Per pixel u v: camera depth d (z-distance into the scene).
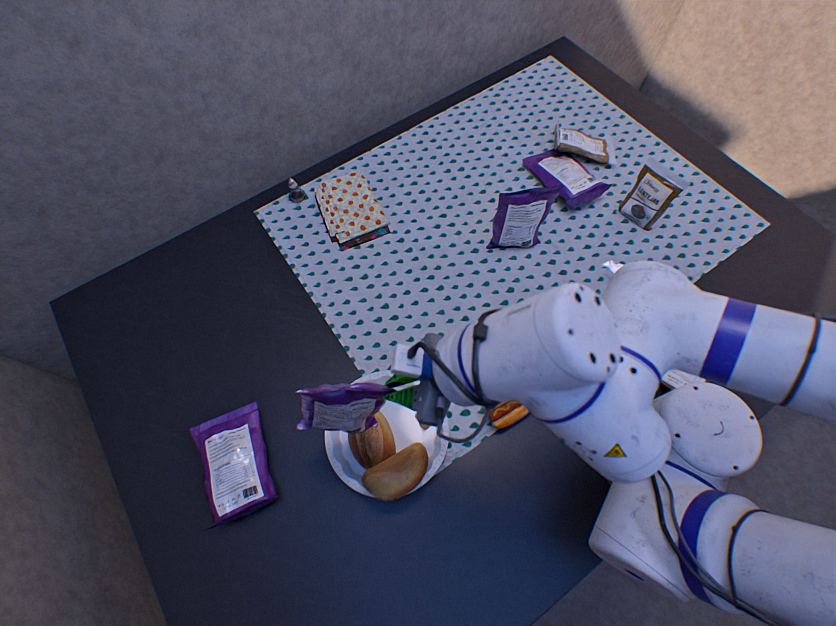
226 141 1.200
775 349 0.440
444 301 1.164
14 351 1.319
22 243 1.087
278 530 0.942
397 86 1.403
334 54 1.190
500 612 0.869
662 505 0.669
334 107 1.323
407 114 1.524
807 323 0.443
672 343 0.493
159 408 1.062
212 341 1.133
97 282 1.217
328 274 1.209
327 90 1.264
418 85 1.452
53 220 1.089
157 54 0.948
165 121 1.065
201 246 1.260
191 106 1.073
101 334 1.149
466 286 1.182
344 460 0.984
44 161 0.977
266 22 1.027
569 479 0.971
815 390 0.425
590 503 0.949
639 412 0.469
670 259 1.202
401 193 1.323
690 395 0.746
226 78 1.071
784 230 1.234
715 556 0.585
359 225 1.239
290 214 1.300
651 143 1.383
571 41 1.747
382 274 1.204
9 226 1.039
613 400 0.452
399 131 1.433
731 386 0.485
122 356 1.121
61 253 1.167
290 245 1.253
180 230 1.336
